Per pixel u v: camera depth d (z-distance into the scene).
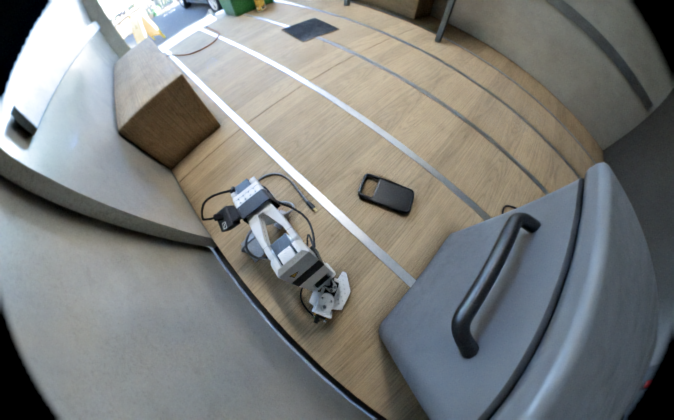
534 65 0.756
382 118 0.622
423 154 0.575
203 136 0.585
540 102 0.717
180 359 0.181
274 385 0.282
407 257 0.471
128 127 0.354
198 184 0.539
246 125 0.612
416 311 0.318
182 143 0.534
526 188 0.541
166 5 3.578
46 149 0.092
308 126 0.608
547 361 0.074
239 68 0.739
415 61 0.752
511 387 0.088
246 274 0.454
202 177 0.547
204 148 0.585
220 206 0.514
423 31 0.877
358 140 0.589
